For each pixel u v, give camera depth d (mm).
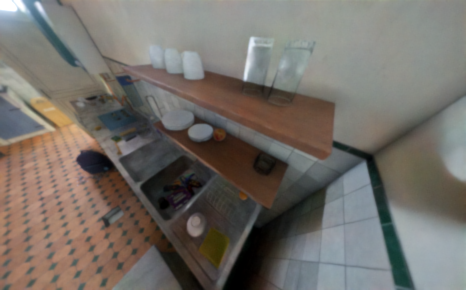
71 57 1455
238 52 428
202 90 350
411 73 241
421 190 208
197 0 414
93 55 1362
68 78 1952
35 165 1997
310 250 386
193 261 651
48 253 1237
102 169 1934
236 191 965
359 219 284
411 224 197
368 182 316
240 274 1086
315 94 358
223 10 383
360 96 303
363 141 351
